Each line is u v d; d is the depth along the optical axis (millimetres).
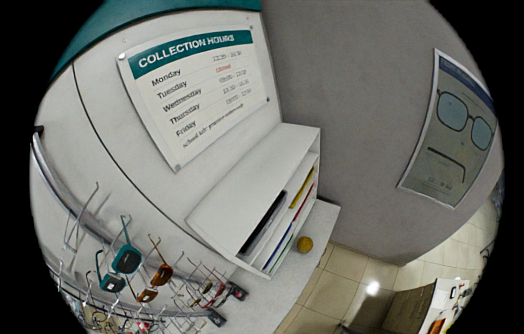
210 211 399
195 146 352
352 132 595
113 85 138
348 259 1299
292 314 1020
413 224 643
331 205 917
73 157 99
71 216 78
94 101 113
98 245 157
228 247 314
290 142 557
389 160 552
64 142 69
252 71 423
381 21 183
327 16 283
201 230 358
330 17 281
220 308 571
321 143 744
